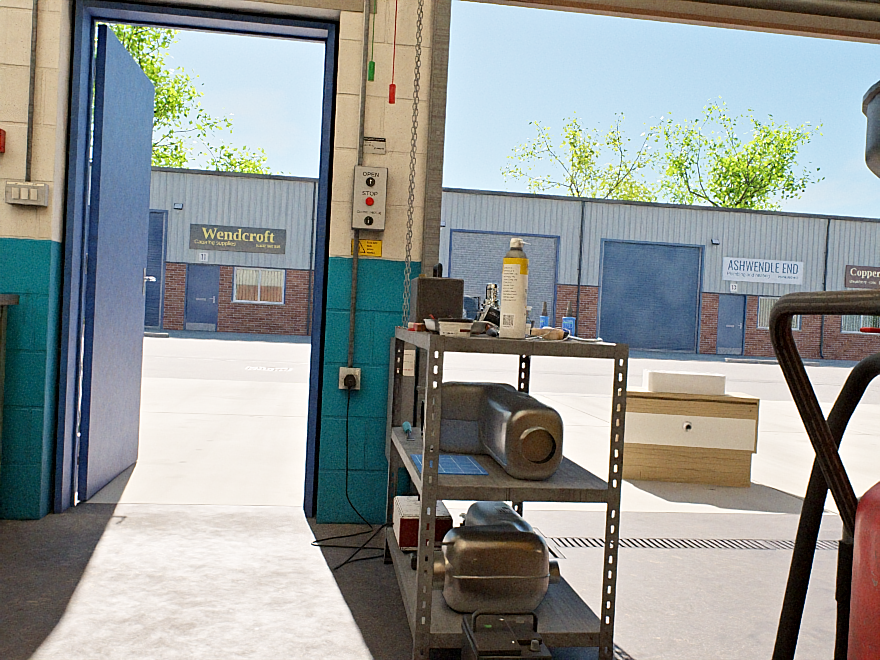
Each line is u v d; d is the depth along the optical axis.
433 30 3.408
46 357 3.256
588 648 2.252
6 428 3.238
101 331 3.687
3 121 3.214
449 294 2.547
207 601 2.463
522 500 1.994
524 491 1.994
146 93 4.337
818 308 0.717
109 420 3.900
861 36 3.601
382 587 2.667
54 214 3.269
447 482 2.008
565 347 2.001
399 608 2.485
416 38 3.298
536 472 2.071
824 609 2.667
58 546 2.931
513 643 1.787
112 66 3.660
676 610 2.588
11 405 3.240
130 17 3.453
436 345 1.954
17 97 3.217
